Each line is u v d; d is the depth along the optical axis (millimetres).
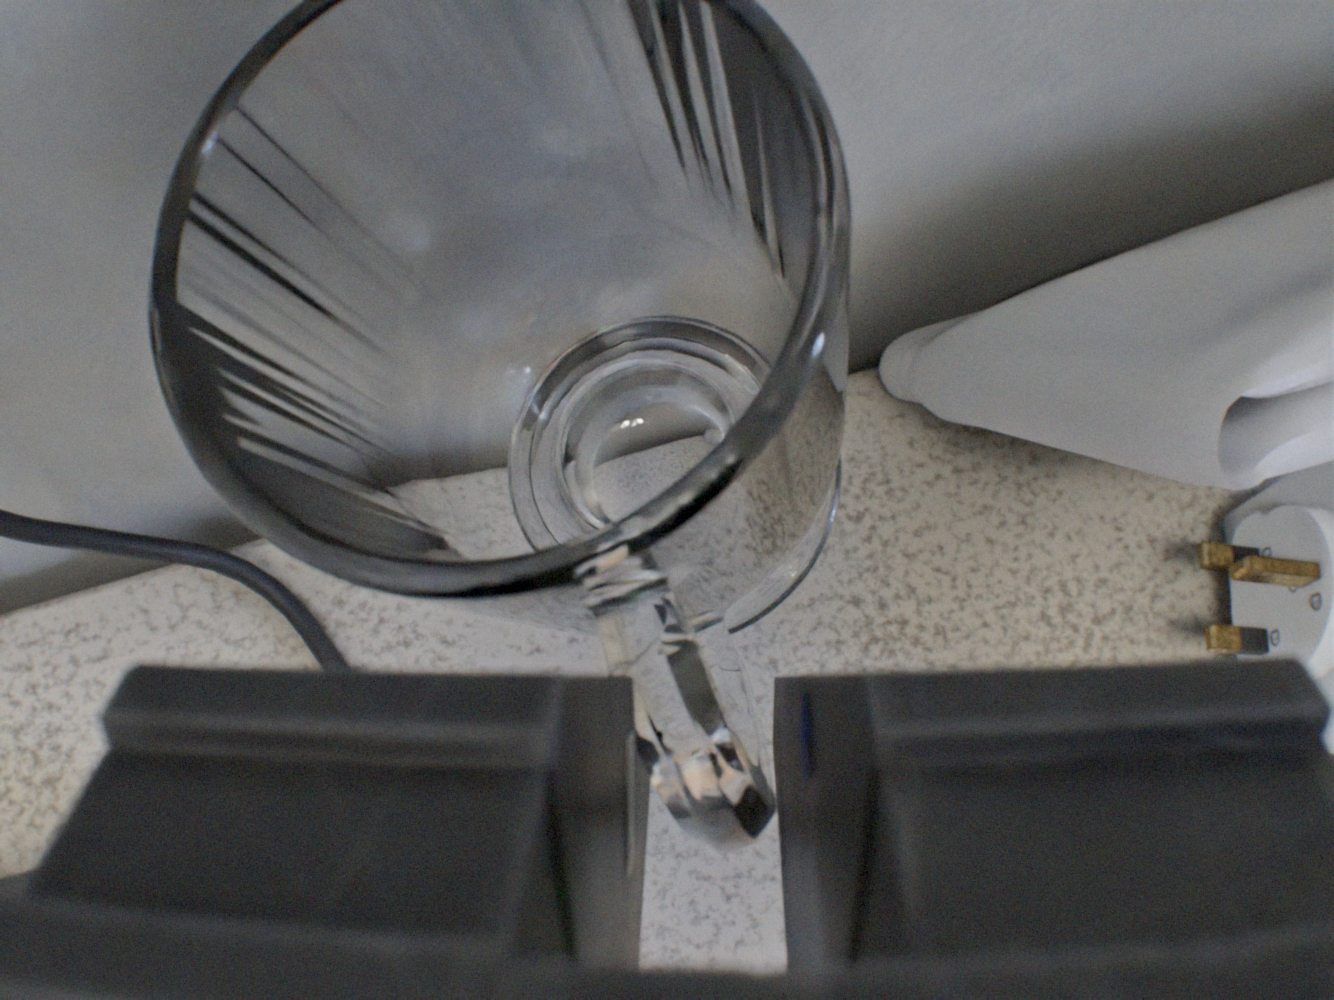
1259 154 302
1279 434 194
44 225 167
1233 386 184
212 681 59
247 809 53
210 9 142
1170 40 230
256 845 51
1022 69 224
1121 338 231
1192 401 189
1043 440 237
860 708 60
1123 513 307
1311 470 268
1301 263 242
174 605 268
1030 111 241
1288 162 314
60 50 137
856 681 62
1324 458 201
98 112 151
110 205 170
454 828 52
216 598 270
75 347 200
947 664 285
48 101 144
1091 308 256
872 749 56
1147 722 53
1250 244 261
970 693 56
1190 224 335
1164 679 56
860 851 60
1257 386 183
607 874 84
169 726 57
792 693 112
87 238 174
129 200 170
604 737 84
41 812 245
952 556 296
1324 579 246
